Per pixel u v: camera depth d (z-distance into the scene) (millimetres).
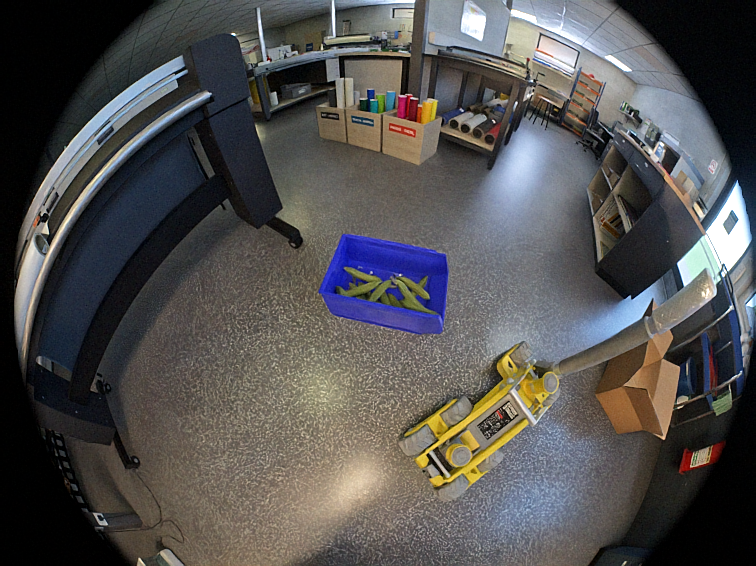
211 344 914
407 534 565
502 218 1377
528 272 1168
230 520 506
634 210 980
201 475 594
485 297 1080
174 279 1089
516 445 739
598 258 1142
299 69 2524
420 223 1306
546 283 1137
